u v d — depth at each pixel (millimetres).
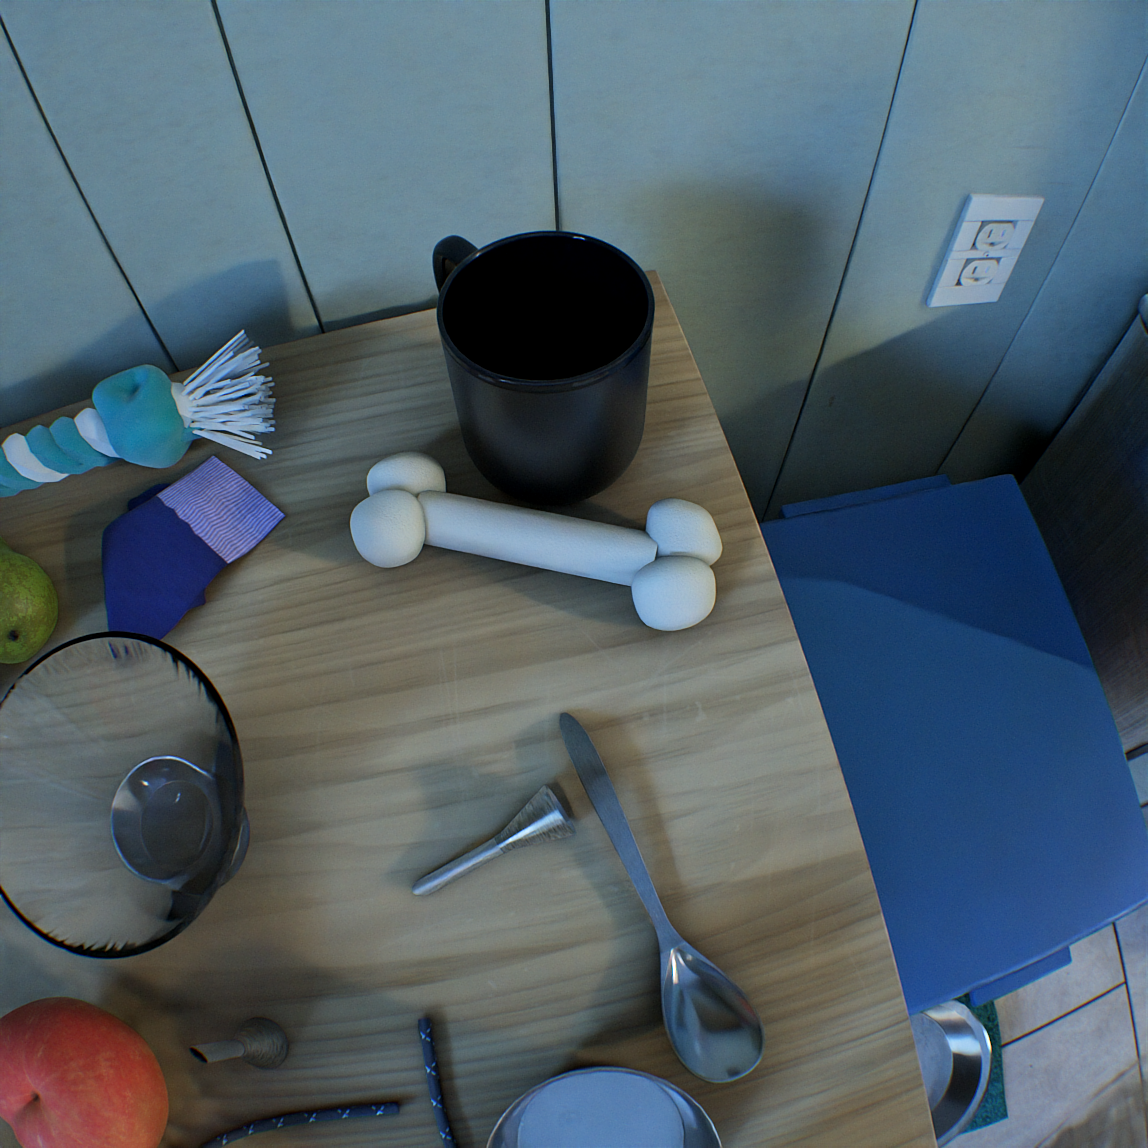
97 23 278
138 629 375
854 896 321
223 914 323
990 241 523
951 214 504
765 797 343
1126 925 847
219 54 317
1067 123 430
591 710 364
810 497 840
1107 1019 790
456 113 384
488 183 430
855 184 472
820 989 303
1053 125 432
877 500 654
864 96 408
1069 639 589
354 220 432
